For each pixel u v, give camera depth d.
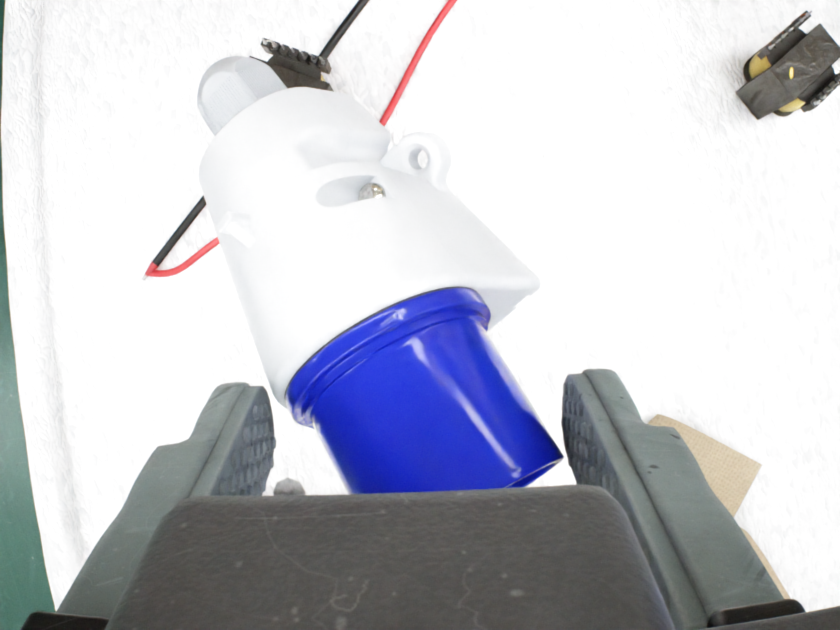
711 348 0.341
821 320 0.339
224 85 0.166
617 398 0.122
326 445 0.135
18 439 0.389
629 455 0.104
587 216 0.342
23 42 0.337
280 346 0.132
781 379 0.341
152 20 0.346
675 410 0.343
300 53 0.294
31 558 0.391
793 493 0.342
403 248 0.134
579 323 0.343
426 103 0.343
